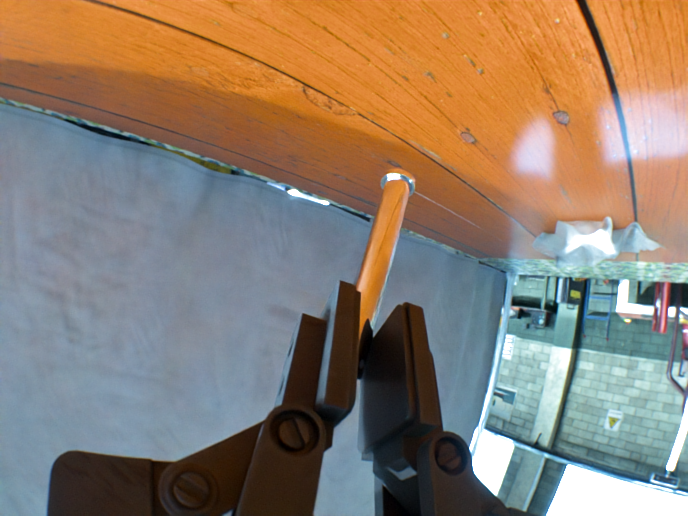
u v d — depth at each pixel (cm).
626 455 238.5
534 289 427.5
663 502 170.1
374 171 37.5
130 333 37.6
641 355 268.0
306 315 8.0
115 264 36.4
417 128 25.4
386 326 9.1
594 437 285.2
